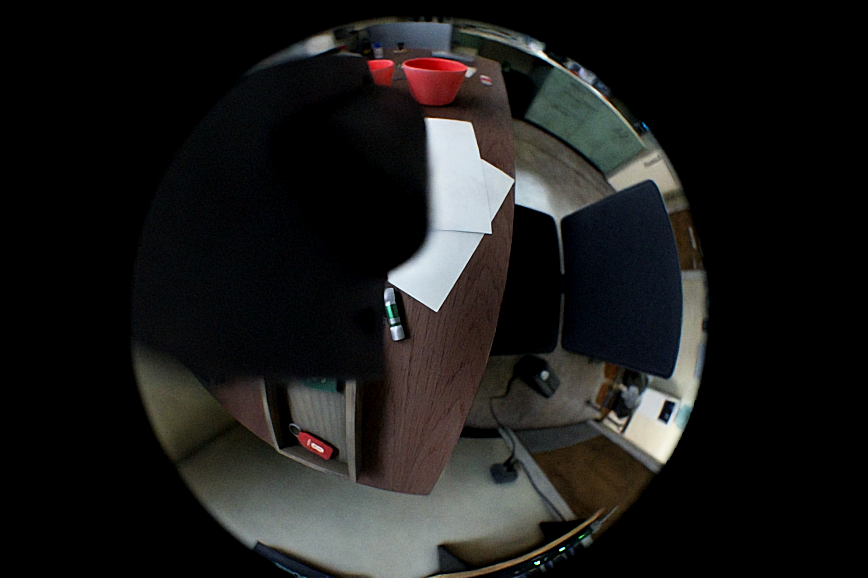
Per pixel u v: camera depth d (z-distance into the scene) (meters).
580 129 0.568
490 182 0.205
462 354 0.211
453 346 0.211
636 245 0.185
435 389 0.212
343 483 0.417
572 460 0.547
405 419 0.213
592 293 0.351
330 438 0.207
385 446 0.214
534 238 0.478
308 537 0.132
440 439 0.214
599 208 0.283
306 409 0.205
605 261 0.300
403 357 0.211
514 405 0.970
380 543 0.198
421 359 0.211
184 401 0.161
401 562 0.129
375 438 0.214
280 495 0.240
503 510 0.342
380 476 0.216
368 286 0.057
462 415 0.213
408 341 0.210
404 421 0.213
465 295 0.209
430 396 0.212
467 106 0.200
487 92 0.197
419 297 0.209
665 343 0.104
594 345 0.336
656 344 0.132
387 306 0.197
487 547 0.172
